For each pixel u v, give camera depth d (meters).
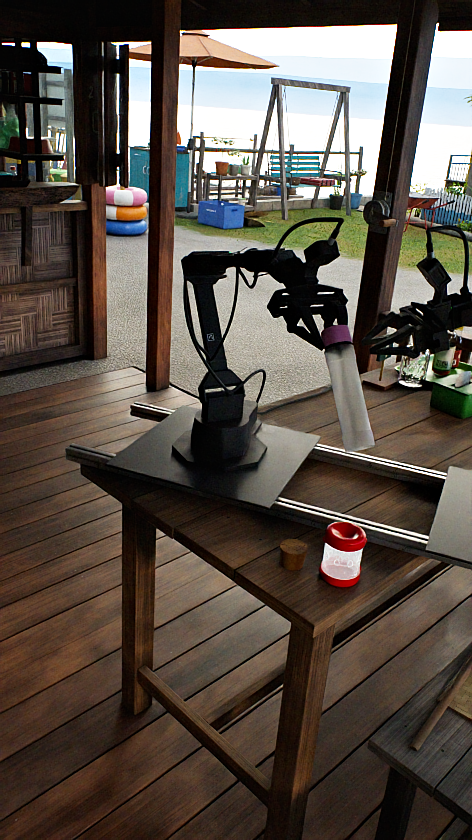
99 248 4.124
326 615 1.161
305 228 10.036
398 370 2.268
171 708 1.723
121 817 1.600
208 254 1.467
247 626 2.220
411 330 1.112
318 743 1.826
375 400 2.066
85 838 1.549
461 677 1.458
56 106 8.777
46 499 2.830
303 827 1.609
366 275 2.750
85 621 2.188
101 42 3.486
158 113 3.401
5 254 3.862
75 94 3.602
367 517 1.456
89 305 4.259
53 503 2.806
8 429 3.393
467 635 2.255
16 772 1.687
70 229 4.092
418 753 1.285
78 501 2.833
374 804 1.676
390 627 2.264
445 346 1.101
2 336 4.016
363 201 13.196
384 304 2.776
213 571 2.471
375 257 2.700
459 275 7.676
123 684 1.865
